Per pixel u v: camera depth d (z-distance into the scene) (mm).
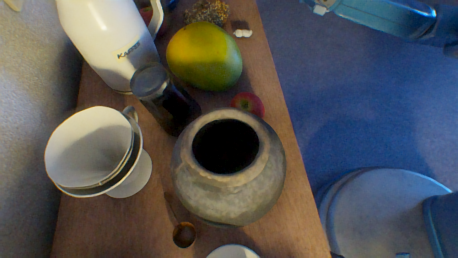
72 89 603
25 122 451
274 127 501
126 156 385
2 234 381
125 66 491
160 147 505
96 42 435
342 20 1801
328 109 1496
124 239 434
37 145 469
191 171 325
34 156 459
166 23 625
